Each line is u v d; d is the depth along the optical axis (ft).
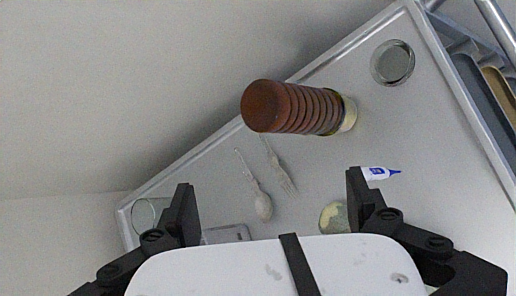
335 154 2.540
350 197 0.770
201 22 2.313
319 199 2.599
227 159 3.014
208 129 3.586
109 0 1.947
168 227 0.709
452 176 2.170
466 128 2.134
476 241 2.106
